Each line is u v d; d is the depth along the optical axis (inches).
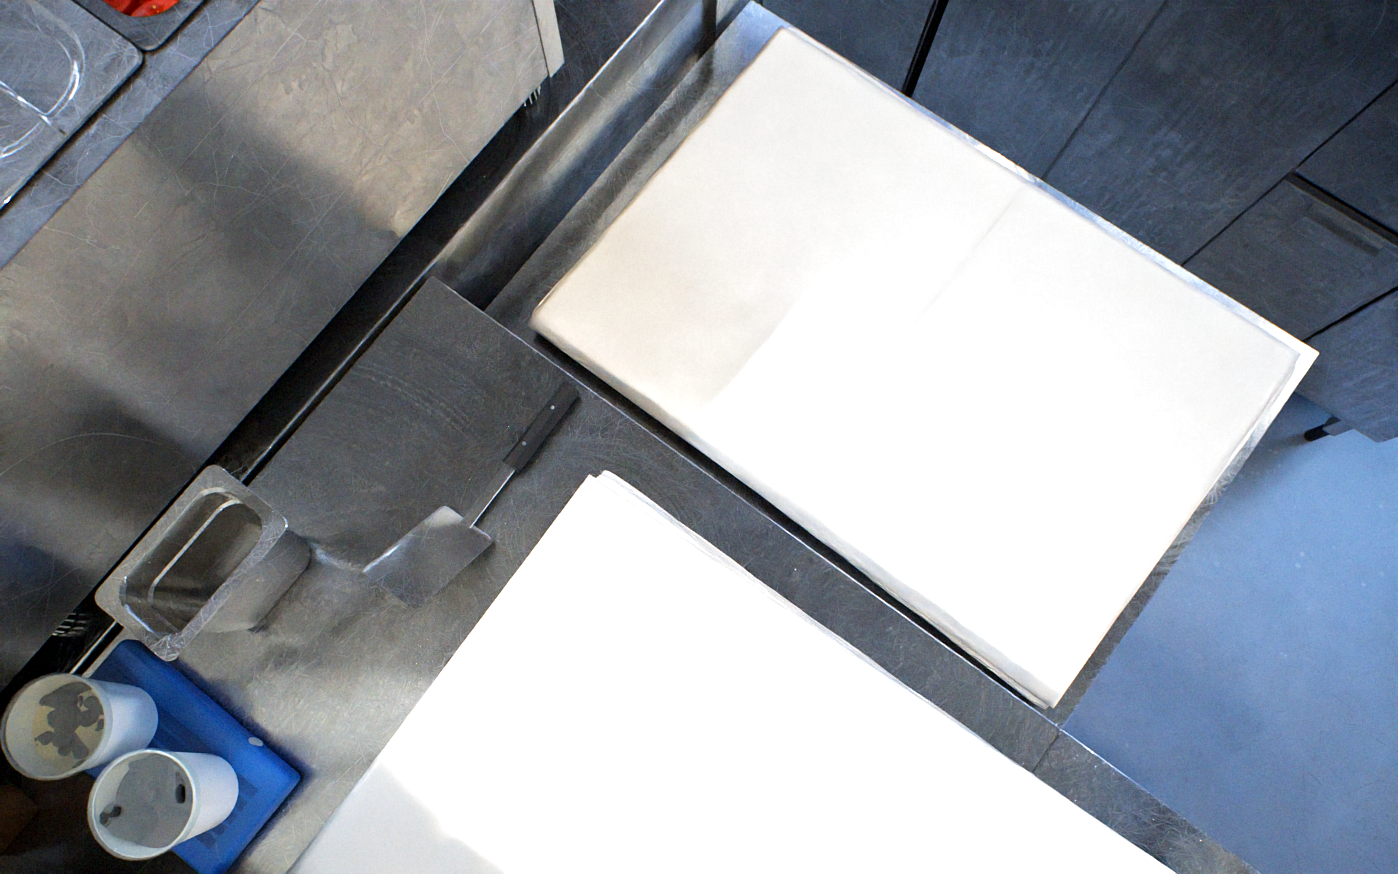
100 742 20.38
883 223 29.94
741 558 24.20
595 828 22.35
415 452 25.08
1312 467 60.28
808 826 22.19
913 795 22.25
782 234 29.98
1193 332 28.85
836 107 30.84
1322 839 55.73
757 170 30.47
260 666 24.06
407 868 22.31
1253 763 56.74
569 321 29.63
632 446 24.91
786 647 23.06
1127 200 50.99
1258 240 47.60
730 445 28.63
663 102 31.93
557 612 23.43
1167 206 49.53
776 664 22.99
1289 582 58.85
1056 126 49.83
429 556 23.26
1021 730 23.09
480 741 22.86
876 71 55.64
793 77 31.12
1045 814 22.07
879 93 30.89
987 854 21.93
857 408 28.73
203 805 20.53
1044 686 26.85
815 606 23.88
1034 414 28.49
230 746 22.69
